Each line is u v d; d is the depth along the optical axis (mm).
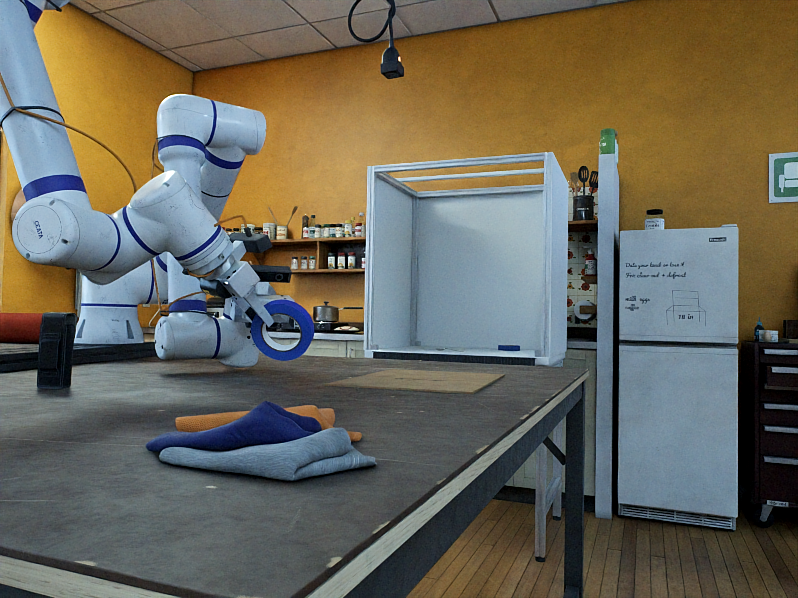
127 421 777
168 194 1023
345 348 3808
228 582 313
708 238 3030
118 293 1849
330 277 4542
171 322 1408
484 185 4132
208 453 548
